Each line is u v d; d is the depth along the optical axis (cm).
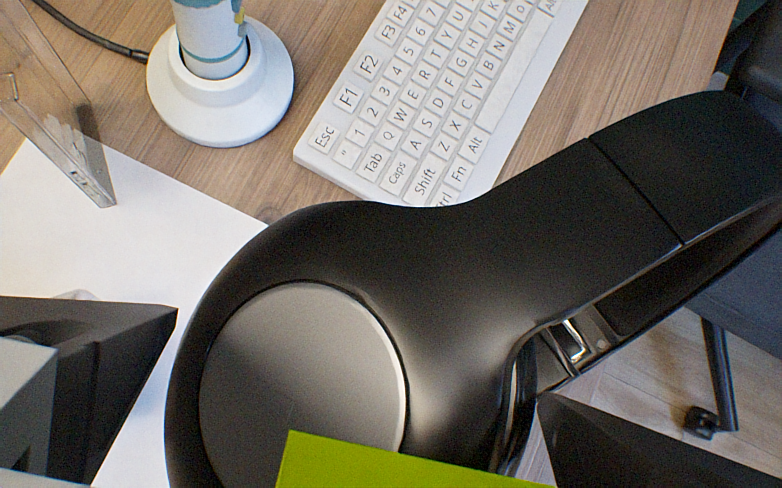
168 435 14.4
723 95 15.3
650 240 12.5
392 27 47.7
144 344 11.6
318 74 48.4
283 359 13.2
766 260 73.8
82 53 46.6
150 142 45.7
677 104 14.3
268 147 46.6
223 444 13.5
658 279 23.9
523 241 12.6
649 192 12.9
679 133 13.7
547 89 50.3
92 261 43.3
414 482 5.1
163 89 44.2
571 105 50.3
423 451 11.6
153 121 46.1
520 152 48.8
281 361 13.2
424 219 13.3
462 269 12.6
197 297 43.6
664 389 122.9
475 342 12.1
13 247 42.9
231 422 13.5
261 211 45.5
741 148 13.8
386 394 12.1
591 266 12.3
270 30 47.1
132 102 46.2
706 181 13.0
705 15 53.7
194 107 43.7
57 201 44.0
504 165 48.4
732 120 14.4
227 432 13.5
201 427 13.8
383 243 13.2
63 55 46.4
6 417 6.5
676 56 52.4
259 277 13.9
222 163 46.0
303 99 47.8
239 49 40.5
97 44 46.9
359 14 49.9
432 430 11.7
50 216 43.7
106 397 10.0
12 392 6.6
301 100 47.8
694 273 22.8
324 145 44.8
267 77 44.7
